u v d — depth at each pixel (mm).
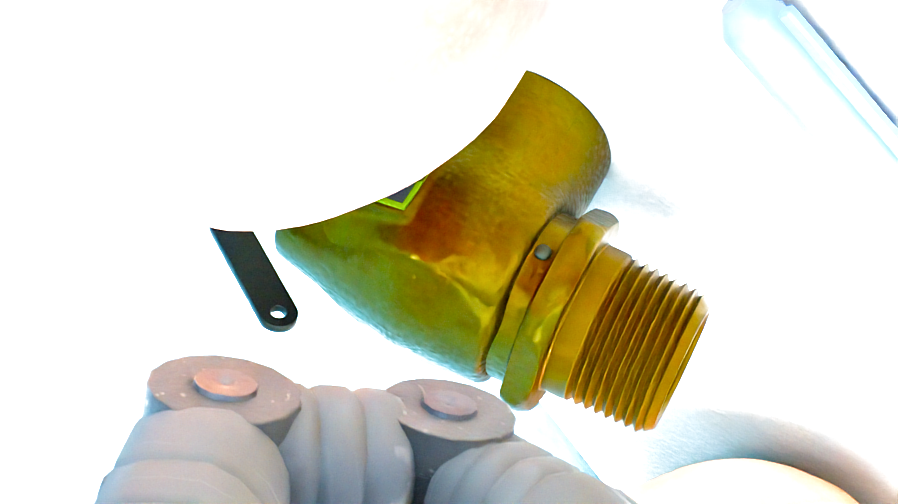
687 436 375
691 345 303
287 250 301
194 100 214
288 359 355
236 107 214
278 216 234
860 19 260
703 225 316
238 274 290
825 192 294
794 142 288
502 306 284
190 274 338
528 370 285
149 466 139
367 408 157
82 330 320
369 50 214
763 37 259
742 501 336
